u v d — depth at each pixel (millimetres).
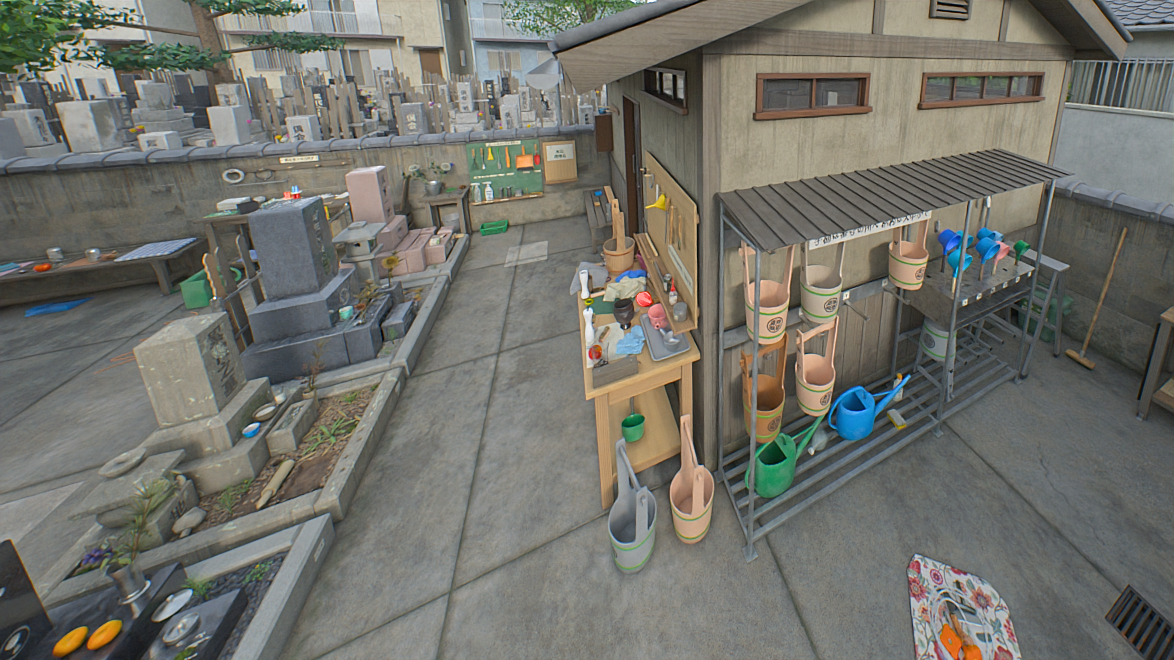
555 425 2441
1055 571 1784
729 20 1452
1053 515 2004
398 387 2608
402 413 2504
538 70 1812
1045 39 2933
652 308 2299
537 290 3824
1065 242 3305
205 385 1937
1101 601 1687
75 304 3470
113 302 3536
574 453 2272
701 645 1541
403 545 1836
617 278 2708
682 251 2133
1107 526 1960
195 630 1417
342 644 1530
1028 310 2714
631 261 2796
